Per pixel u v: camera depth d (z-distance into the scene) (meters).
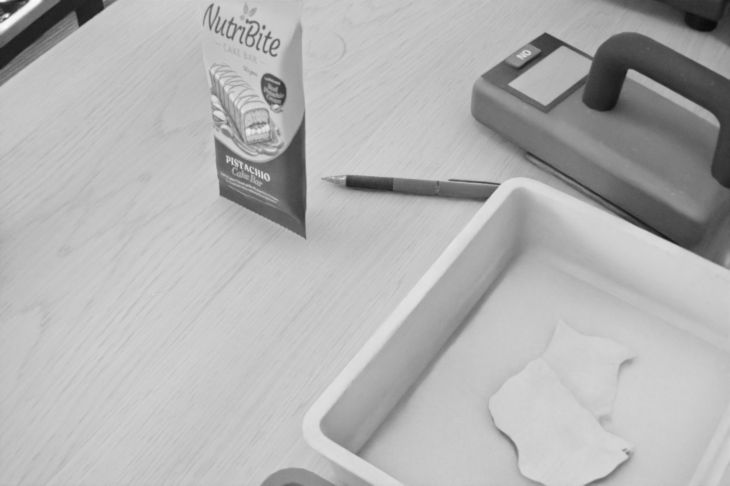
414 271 0.628
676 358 0.573
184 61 0.787
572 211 0.600
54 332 0.595
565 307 0.601
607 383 0.560
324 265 0.632
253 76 0.557
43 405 0.557
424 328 0.566
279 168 0.599
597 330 0.589
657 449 0.529
